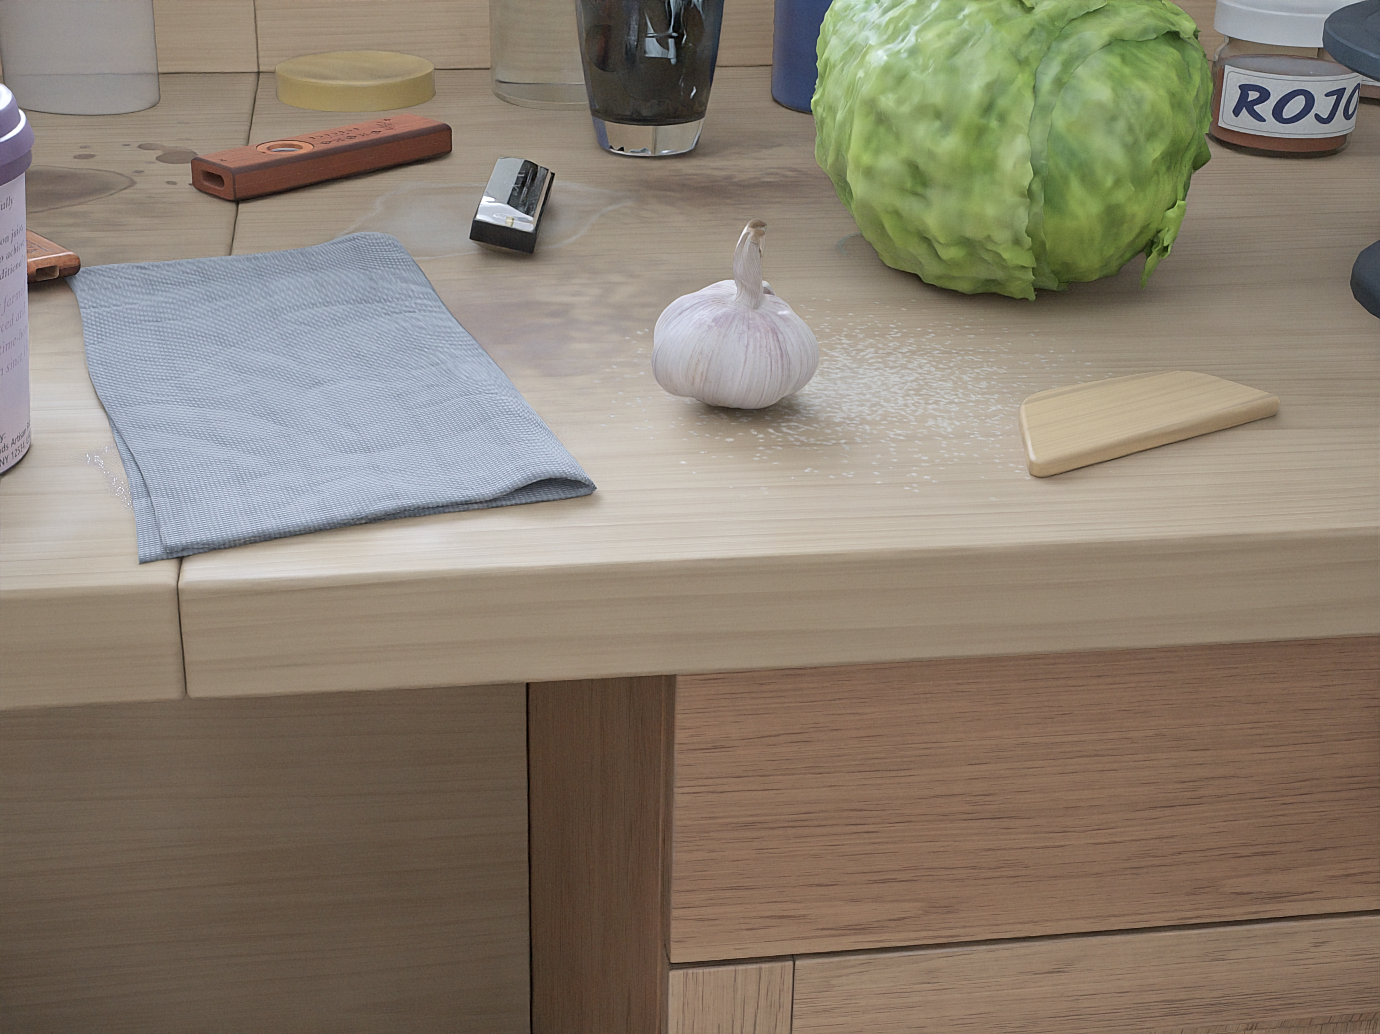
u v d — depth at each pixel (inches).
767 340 27.62
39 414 28.04
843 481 26.52
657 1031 30.32
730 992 29.25
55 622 23.41
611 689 34.28
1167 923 29.93
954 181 31.16
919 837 28.67
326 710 53.93
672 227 36.70
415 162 40.38
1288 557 25.52
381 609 23.95
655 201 38.21
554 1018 50.41
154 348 30.10
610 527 25.09
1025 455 27.19
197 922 55.93
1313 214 38.37
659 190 38.90
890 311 32.73
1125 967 30.15
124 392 28.44
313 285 33.00
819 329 31.87
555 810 47.23
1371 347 31.66
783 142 42.41
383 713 54.22
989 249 31.73
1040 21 31.17
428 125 40.28
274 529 24.50
